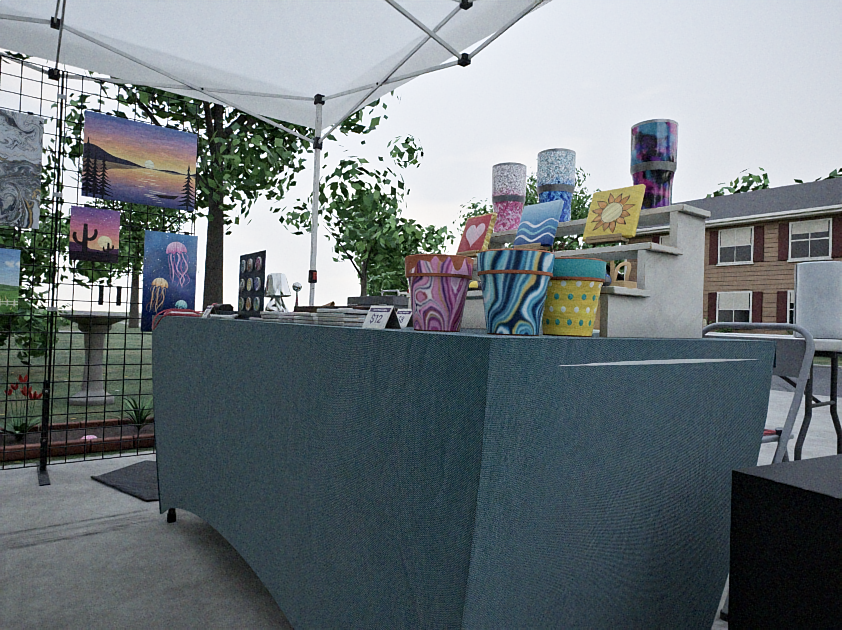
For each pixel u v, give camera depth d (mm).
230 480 1354
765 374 1046
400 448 747
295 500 1034
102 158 2628
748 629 716
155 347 2028
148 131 2747
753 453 1060
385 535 780
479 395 622
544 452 685
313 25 2830
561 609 798
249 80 3208
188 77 3009
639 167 1054
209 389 1477
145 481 2424
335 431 899
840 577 626
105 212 2638
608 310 860
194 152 2878
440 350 680
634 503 849
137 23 2698
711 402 931
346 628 883
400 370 749
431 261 816
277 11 2830
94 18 2644
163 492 1958
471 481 631
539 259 730
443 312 828
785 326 1747
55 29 2645
